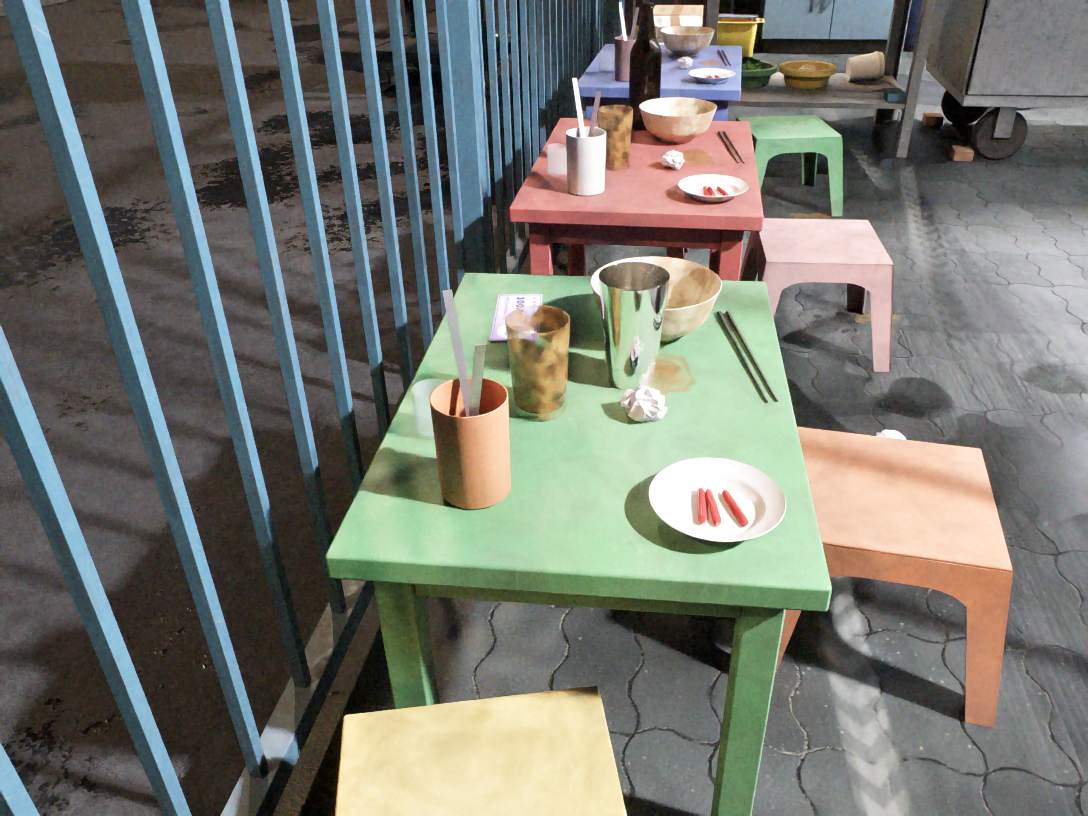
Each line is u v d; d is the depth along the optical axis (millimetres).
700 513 840
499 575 804
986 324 2191
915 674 1266
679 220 1585
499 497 873
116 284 688
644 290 976
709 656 1301
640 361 1033
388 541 832
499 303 1270
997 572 1093
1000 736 1175
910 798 1101
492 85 1962
